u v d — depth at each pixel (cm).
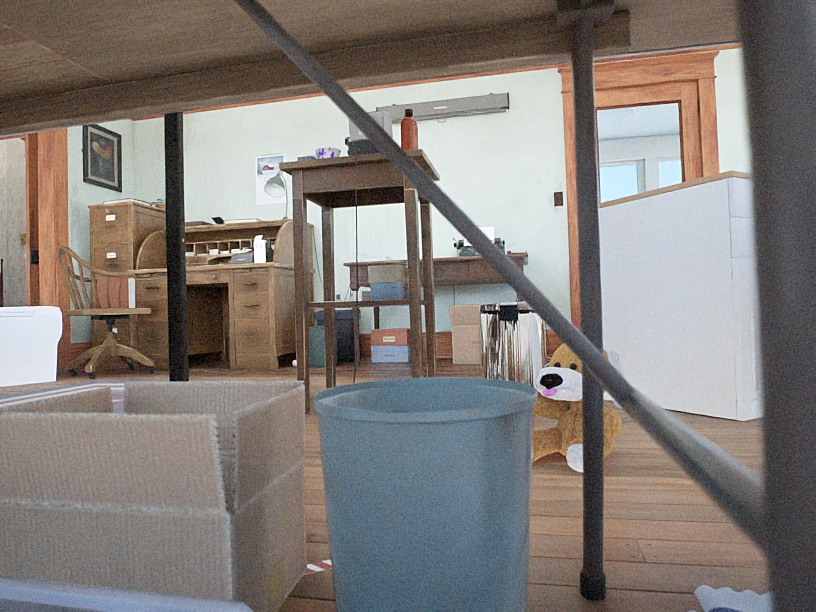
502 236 425.1
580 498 103.2
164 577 57.1
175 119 135.4
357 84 71.6
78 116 79.5
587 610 64.4
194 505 55.9
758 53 14.1
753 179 14.4
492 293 426.6
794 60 13.4
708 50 392.3
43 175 412.6
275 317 382.7
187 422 54.4
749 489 17.4
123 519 57.9
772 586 13.8
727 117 390.0
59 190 413.2
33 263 420.7
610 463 125.7
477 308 372.5
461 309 375.6
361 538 51.5
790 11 13.4
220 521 56.0
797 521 13.2
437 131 436.8
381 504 50.1
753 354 167.6
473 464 49.6
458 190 432.8
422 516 49.2
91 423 56.3
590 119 60.8
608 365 38.1
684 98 396.5
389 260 372.3
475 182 429.9
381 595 50.7
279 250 392.3
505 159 424.9
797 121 13.3
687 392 180.4
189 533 56.6
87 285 440.6
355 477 51.4
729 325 167.1
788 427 13.4
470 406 70.7
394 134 444.6
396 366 374.1
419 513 49.2
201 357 479.9
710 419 169.3
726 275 167.6
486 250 39.9
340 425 52.3
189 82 75.4
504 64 66.9
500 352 205.1
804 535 13.1
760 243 14.2
